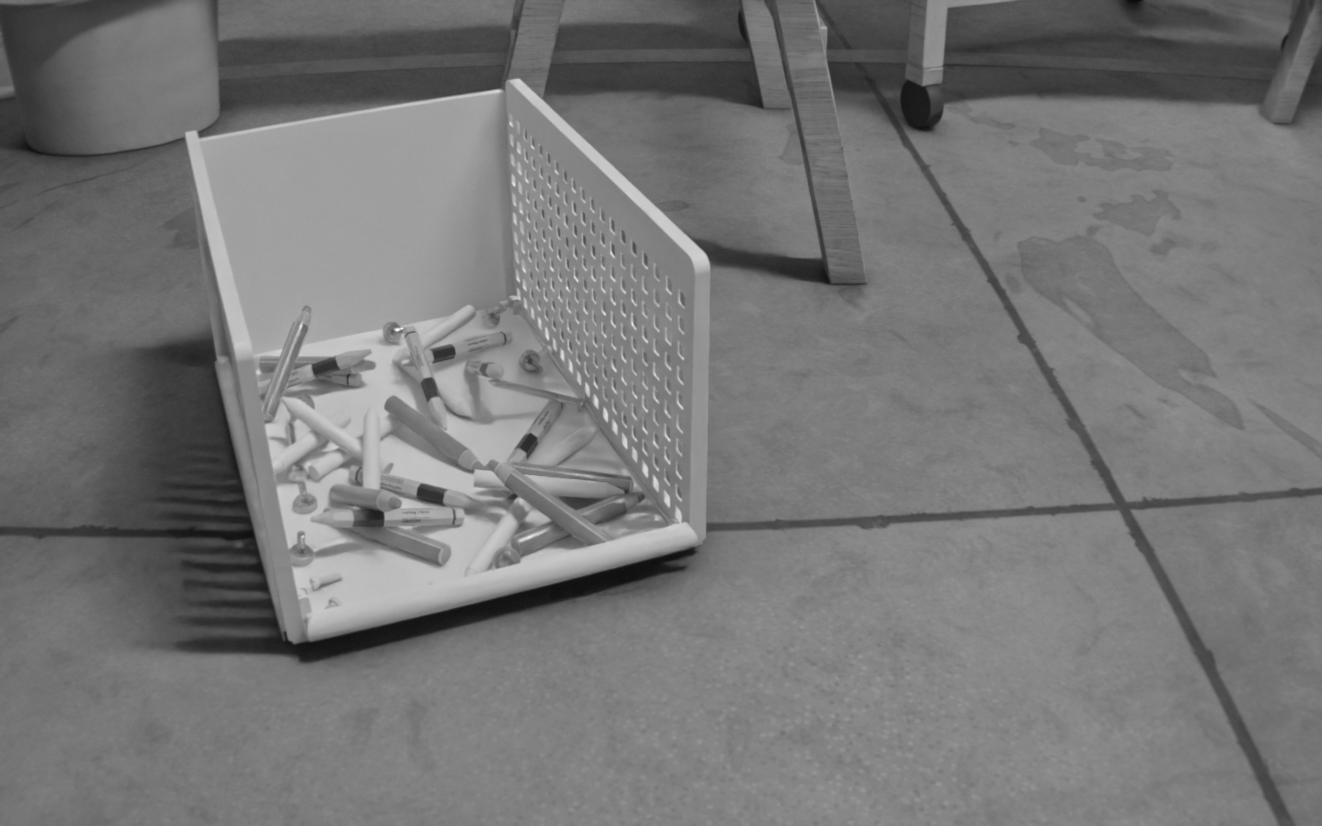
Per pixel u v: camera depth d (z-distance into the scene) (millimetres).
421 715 827
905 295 1349
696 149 1702
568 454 1069
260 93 1925
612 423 1089
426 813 753
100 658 854
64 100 1665
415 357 1151
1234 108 1943
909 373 1213
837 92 1917
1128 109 1904
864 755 800
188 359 1223
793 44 1236
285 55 2098
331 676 855
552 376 1187
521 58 1227
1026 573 957
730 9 2322
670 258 896
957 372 1215
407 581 934
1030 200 1577
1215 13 2494
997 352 1248
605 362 1073
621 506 999
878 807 761
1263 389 1190
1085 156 1718
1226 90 2025
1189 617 906
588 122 1790
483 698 843
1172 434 1122
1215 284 1387
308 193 1165
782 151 1700
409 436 1099
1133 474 1068
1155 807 748
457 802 762
